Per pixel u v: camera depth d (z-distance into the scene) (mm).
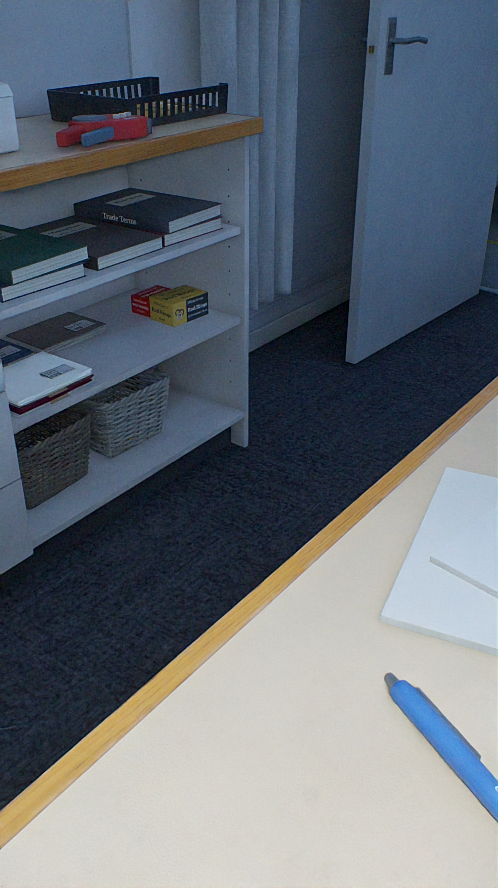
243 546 1950
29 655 1638
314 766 320
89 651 1648
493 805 296
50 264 1628
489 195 3232
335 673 363
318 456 2314
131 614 1743
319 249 3134
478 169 3082
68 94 1777
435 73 2621
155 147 1647
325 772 318
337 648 376
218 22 2066
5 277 1563
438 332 3113
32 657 1634
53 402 1724
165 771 318
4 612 1749
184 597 1791
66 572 1865
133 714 343
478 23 2726
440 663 368
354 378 2759
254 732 334
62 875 281
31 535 1791
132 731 335
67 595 1796
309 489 2166
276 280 2648
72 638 1680
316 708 345
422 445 538
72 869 283
